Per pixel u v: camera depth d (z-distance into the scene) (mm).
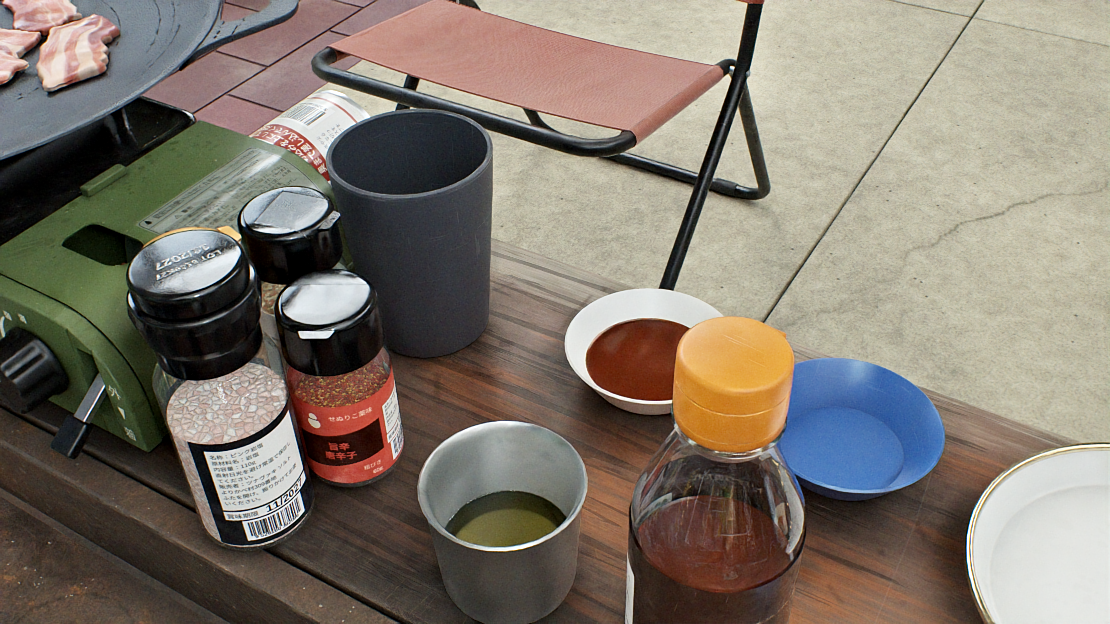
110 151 658
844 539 518
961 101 2237
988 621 458
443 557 468
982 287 1785
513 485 514
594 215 1964
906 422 558
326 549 521
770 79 2325
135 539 554
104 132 663
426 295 585
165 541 533
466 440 491
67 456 536
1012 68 2338
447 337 611
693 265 1847
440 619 490
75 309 537
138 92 572
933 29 2484
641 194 2011
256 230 516
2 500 620
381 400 523
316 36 2537
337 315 489
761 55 2408
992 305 1750
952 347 1677
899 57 2386
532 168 2086
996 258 1842
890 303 1760
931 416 546
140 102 698
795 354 616
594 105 1417
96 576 579
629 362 598
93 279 553
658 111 1391
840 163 2073
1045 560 500
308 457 546
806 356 614
